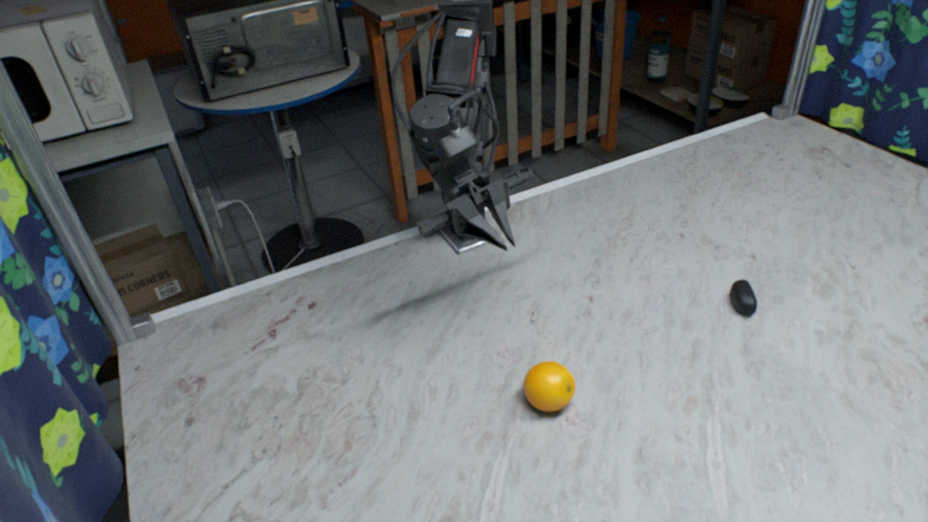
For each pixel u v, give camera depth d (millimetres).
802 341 903
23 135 792
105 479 758
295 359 950
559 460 776
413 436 821
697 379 862
